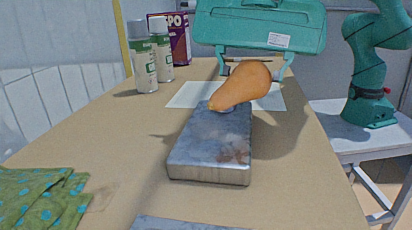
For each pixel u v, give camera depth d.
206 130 0.368
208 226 0.232
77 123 0.497
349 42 0.745
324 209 0.253
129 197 0.290
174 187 0.303
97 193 0.298
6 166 0.356
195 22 0.336
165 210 0.268
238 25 0.320
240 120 0.393
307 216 0.247
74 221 0.248
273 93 0.591
